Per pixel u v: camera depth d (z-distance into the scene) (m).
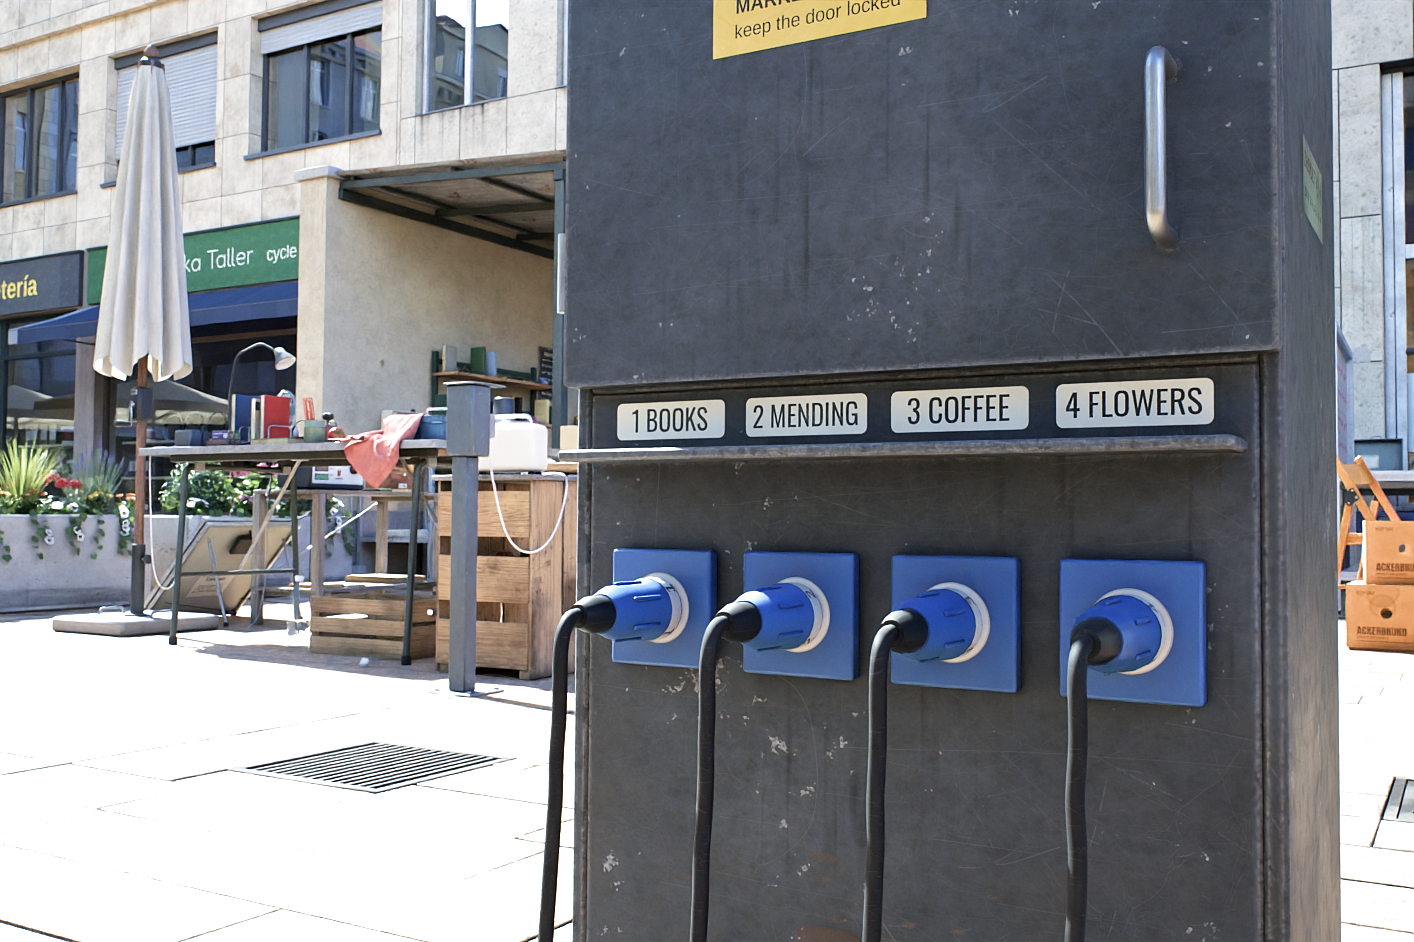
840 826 0.871
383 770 2.526
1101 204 0.781
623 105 0.961
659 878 0.941
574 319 0.976
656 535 0.954
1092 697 0.779
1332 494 0.981
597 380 0.964
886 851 0.854
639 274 0.948
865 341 0.855
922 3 0.844
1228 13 0.748
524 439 3.965
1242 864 0.744
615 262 0.959
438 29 15.462
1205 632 0.753
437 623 4.096
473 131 14.905
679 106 0.936
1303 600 0.808
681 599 0.926
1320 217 0.926
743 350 0.902
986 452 0.779
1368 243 10.190
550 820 0.821
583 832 0.977
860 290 0.859
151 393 5.503
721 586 0.924
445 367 9.457
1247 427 0.751
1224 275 0.744
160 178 5.504
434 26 15.497
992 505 0.826
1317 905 0.856
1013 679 0.803
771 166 0.896
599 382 0.963
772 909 0.894
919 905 0.841
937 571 0.831
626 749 0.960
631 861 0.954
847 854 0.868
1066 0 0.796
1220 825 0.751
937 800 0.837
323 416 5.026
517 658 3.925
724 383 0.929
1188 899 0.758
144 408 5.473
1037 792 0.805
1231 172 0.744
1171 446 0.724
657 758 0.946
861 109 0.863
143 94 5.497
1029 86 0.806
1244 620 0.748
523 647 3.915
